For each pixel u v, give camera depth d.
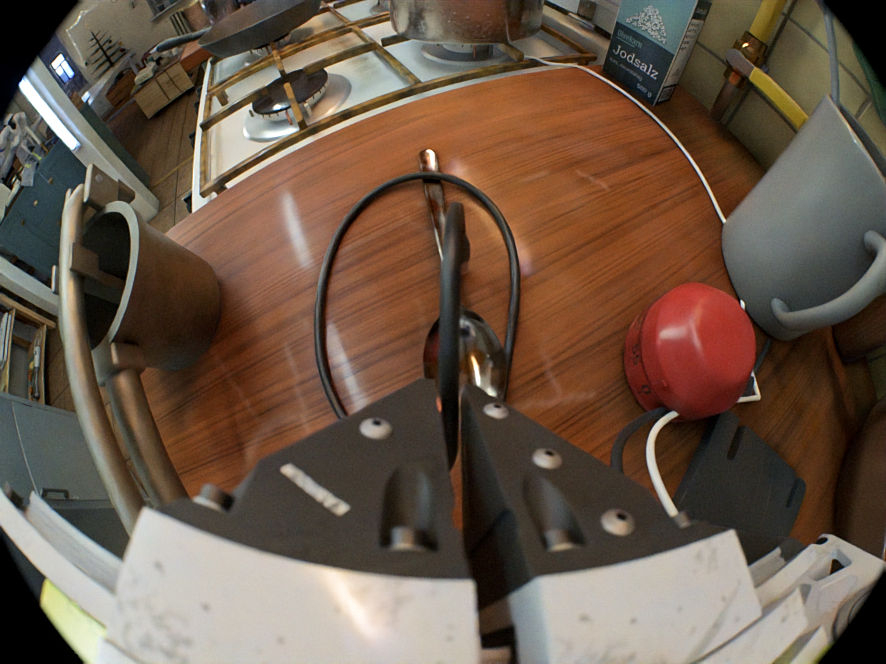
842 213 0.078
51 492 0.416
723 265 0.194
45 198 0.780
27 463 0.374
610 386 0.172
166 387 0.177
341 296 0.193
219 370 0.181
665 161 0.226
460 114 0.241
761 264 0.153
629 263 0.195
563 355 0.179
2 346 0.655
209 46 0.294
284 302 0.193
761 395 0.164
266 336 0.187
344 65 0.359
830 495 0.128
